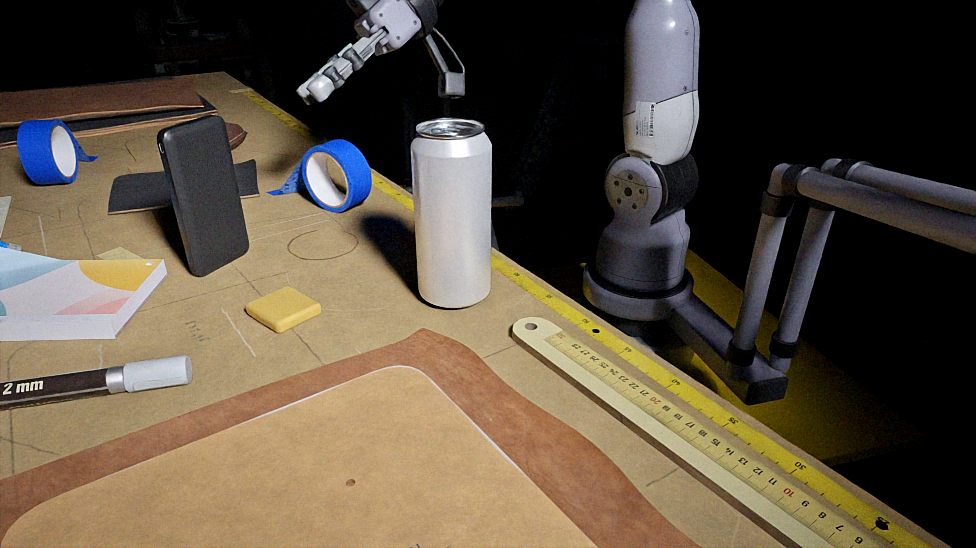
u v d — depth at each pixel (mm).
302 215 744
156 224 720
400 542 348
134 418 442
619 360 501
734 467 393
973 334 2100
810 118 4371
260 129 1046
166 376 460
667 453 409
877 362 1963
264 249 667
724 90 5091
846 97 4882
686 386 473
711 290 875
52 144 837
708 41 5773
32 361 498
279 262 642
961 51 3883
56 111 1092
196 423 433
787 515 362
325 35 5684
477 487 381
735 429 434
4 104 1127
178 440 419
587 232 2770
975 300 2098
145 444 416
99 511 366
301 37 2601
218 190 602
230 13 3208
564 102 2510
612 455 412
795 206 3029
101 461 404
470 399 454
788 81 4642
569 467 393
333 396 453
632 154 626
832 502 380
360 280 611
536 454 406
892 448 623
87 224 719
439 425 428
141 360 499
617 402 445
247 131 1036
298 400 454
